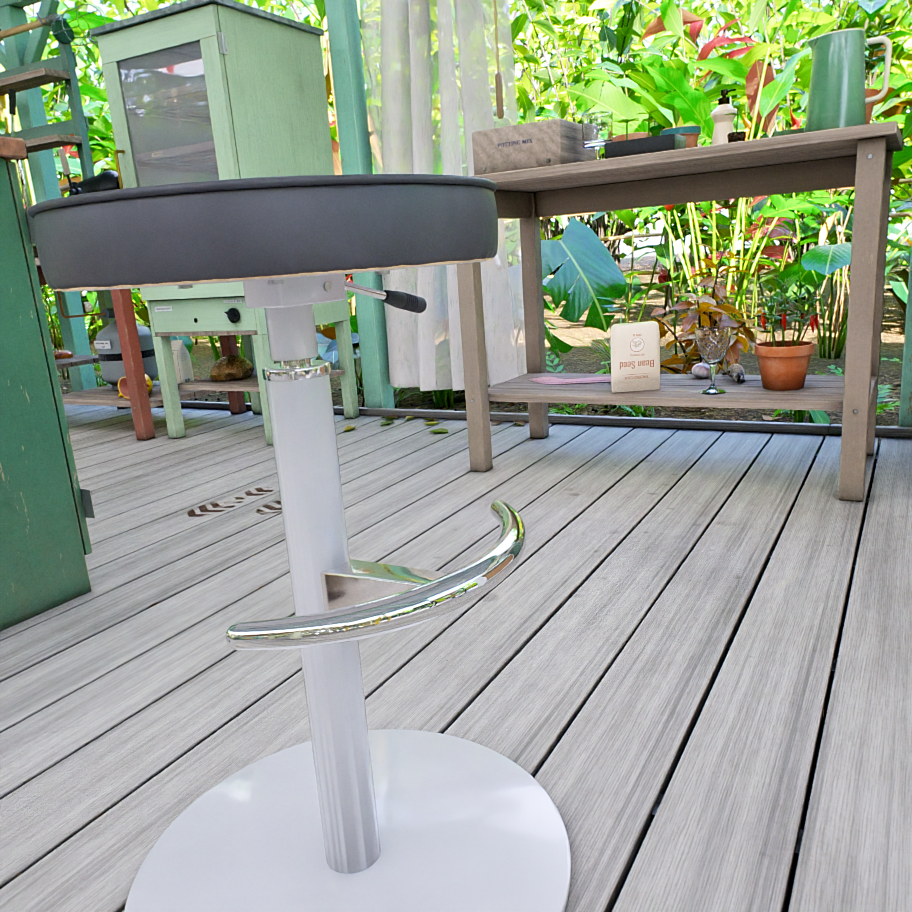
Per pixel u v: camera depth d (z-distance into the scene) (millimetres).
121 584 1665
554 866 808
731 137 1924
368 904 778
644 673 1176
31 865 890
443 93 2797
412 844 851
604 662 1214
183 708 1173
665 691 1126
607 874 809
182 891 812
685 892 781
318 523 728
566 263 3873
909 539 1602
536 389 2300
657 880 798
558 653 1251
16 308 1469
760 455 2274
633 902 773
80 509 1609
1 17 3755
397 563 1666
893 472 2034
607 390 2213
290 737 1081
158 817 943
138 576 1701
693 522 1780
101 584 1672
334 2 2911
